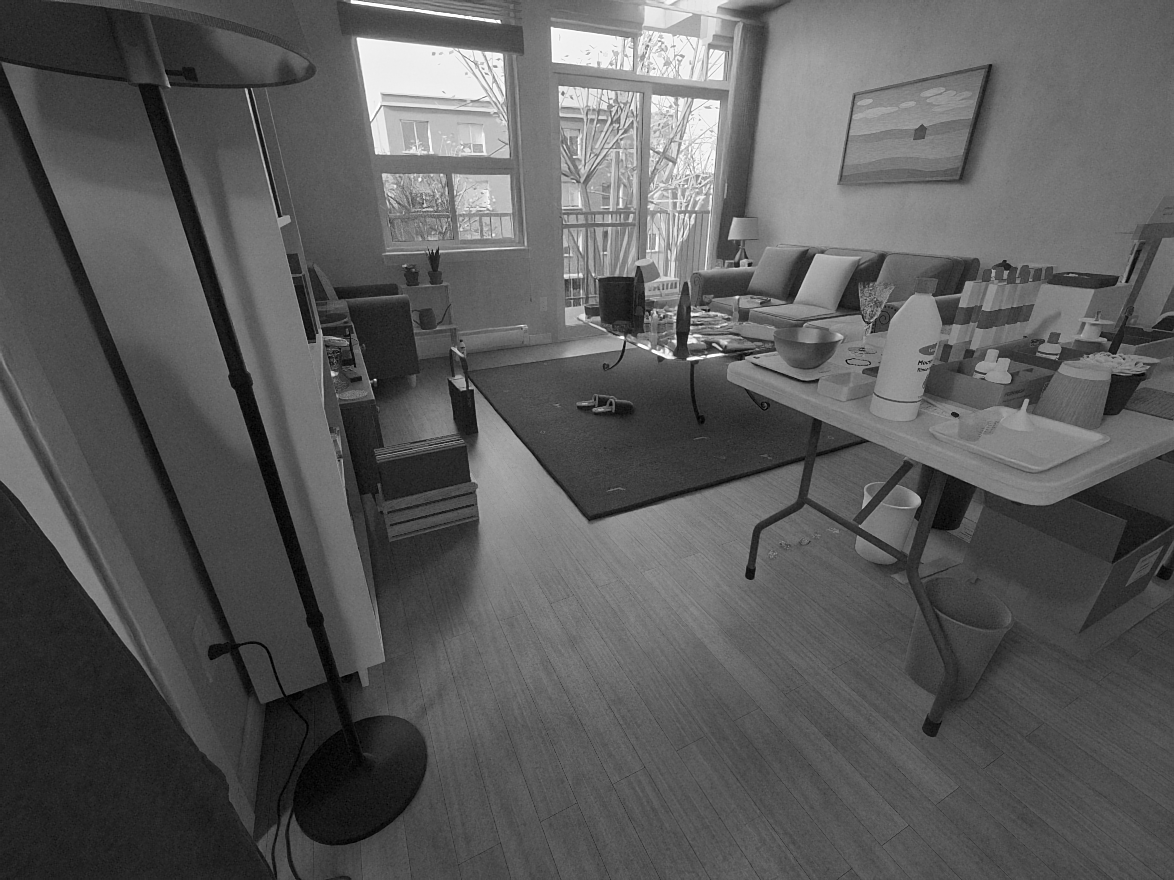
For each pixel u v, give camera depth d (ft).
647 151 14.355
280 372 3.177
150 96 1.919
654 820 3.380
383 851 3.232
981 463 2.782
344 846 3.260
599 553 5.970
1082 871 3.102
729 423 9.396
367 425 6.172
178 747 1.162
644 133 14.127
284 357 3.156
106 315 2.717
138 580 2.539
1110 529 4.279
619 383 11.549
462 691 4.292
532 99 12.467
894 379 3.238
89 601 1.025
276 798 3.528
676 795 3.522
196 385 3.010
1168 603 5.147
